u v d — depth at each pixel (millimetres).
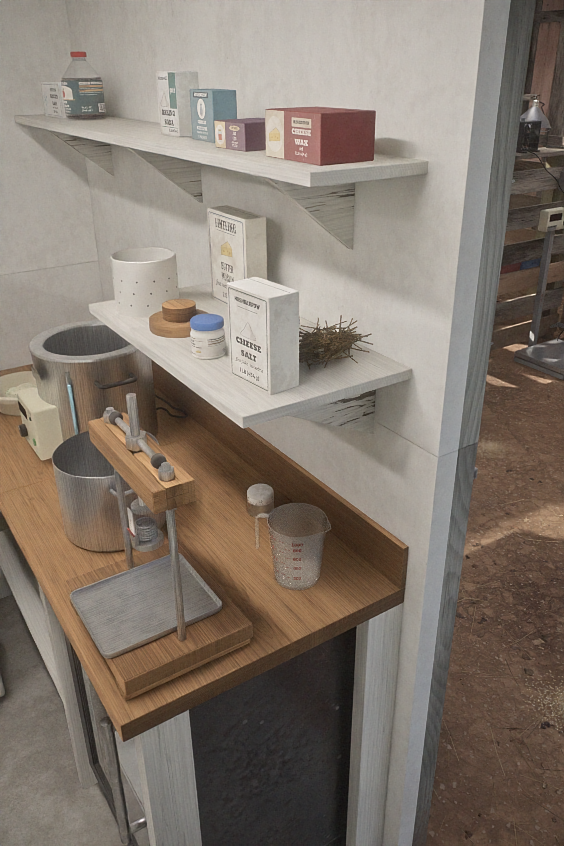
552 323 5156
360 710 1509
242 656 1248
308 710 1488
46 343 1848
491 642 2499
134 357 1775
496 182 1058
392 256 1196
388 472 1362
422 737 1579
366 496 1446
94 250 2465
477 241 1082
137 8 1751
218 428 1945
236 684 1236
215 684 1206
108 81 2017
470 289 1114
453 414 1208
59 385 1741
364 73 1141
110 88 2017
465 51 967
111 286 2443
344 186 1218
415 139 1085
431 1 993
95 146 2101
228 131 1216
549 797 1971
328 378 1188
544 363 4629
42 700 2284
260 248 1433
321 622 1322
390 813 1706
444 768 2054
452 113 1012
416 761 1606
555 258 4973
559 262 4937
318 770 1596
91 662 1238
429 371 1191
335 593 1394
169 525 1099
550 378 4576
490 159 1033
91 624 1239
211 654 1216
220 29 1463
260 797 1510
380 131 1144
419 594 1378
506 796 1975
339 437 1475
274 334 1089
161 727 1173
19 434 2006
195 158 1231
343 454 1479
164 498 1049
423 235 1122
